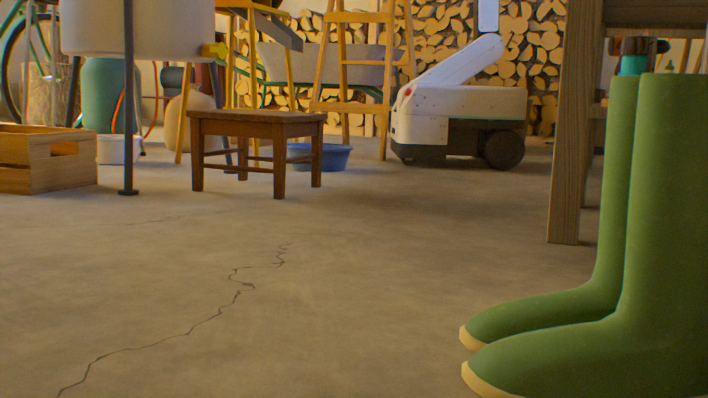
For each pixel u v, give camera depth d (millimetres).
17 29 3335
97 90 3498
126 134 2085
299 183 2452
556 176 1600
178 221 1715
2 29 3253
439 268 1354
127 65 2091
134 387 791
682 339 746
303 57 4061
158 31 2139
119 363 856
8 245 1420
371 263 1372
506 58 4500
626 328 762
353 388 805
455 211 2001
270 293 1153
